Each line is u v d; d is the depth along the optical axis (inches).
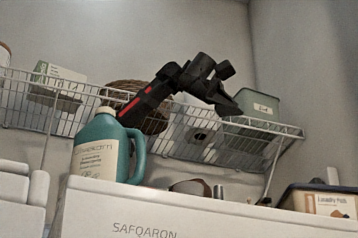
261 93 77.93
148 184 76.59
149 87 63.95
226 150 78.54
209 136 76.34
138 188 40.69
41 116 77.31
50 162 73.72
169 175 78.48
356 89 63.92
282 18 88.50
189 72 61.11
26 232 36.07
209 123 75.39
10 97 77.42
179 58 91.91
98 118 49.71
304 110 75.56
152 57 90.16
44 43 84.85
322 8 75.82
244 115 75.11
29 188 38.21
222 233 40.73
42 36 85.51
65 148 75.66
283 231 42.48
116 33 90.71
